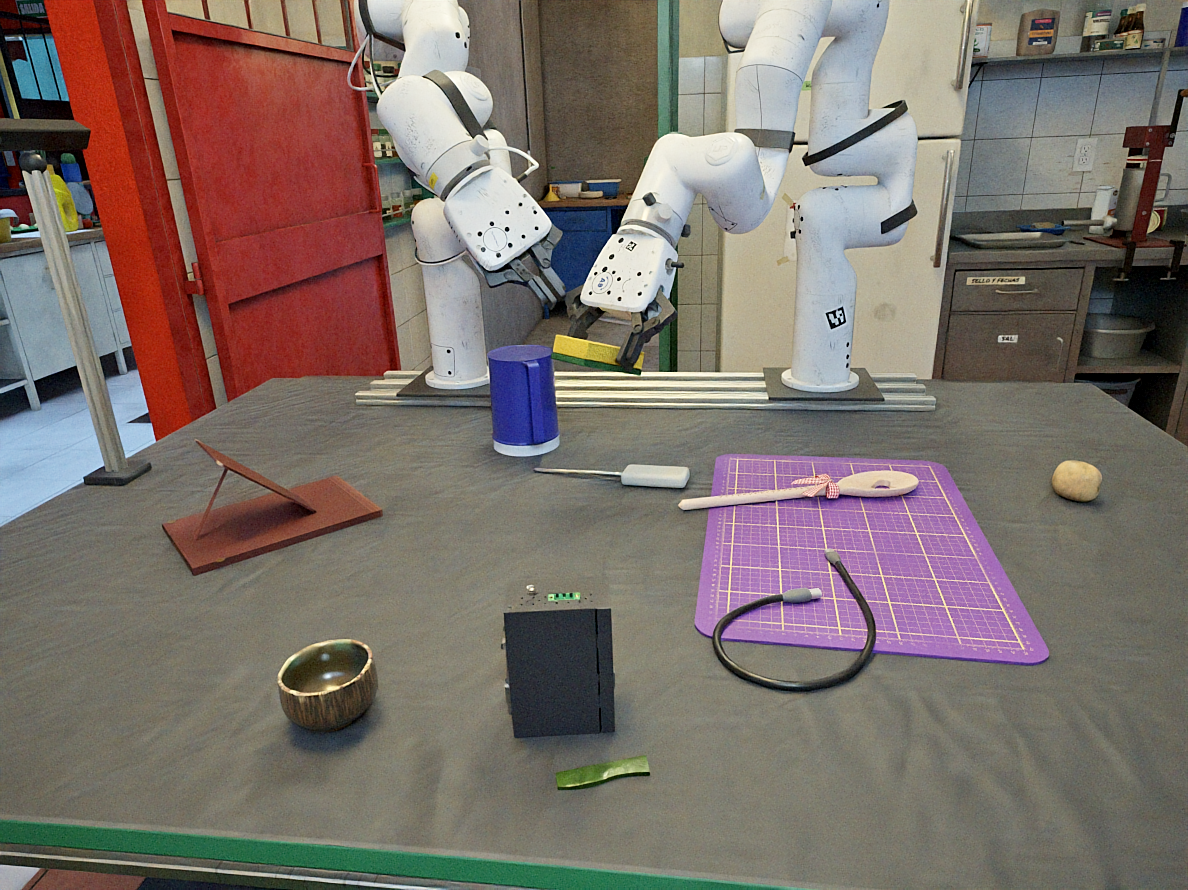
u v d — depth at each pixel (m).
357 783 0.575
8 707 0.670
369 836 0.531
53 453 3.715
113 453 1.112
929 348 2.649
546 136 6.212
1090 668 0.670
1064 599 0.767
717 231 3.285
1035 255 2.659
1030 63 2.931
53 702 0.674
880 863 0.499
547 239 0.977
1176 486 0.993
